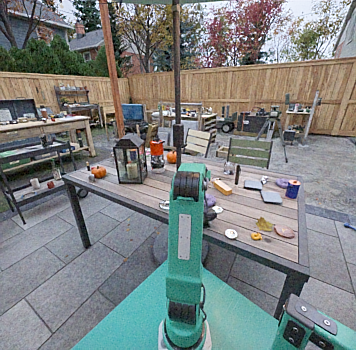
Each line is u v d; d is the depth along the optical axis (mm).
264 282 1338
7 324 1120
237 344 585
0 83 4842
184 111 4854
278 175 1332
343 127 5108
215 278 792
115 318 658
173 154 1559
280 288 1296
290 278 664
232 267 1456
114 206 2256
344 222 1917
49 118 3475
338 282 1328
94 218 2048
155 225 1925
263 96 5862
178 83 1091
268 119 3170
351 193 2438
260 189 1142
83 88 6674
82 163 3626
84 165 3526
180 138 1207
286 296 700
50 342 1036
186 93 7202
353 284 1312
